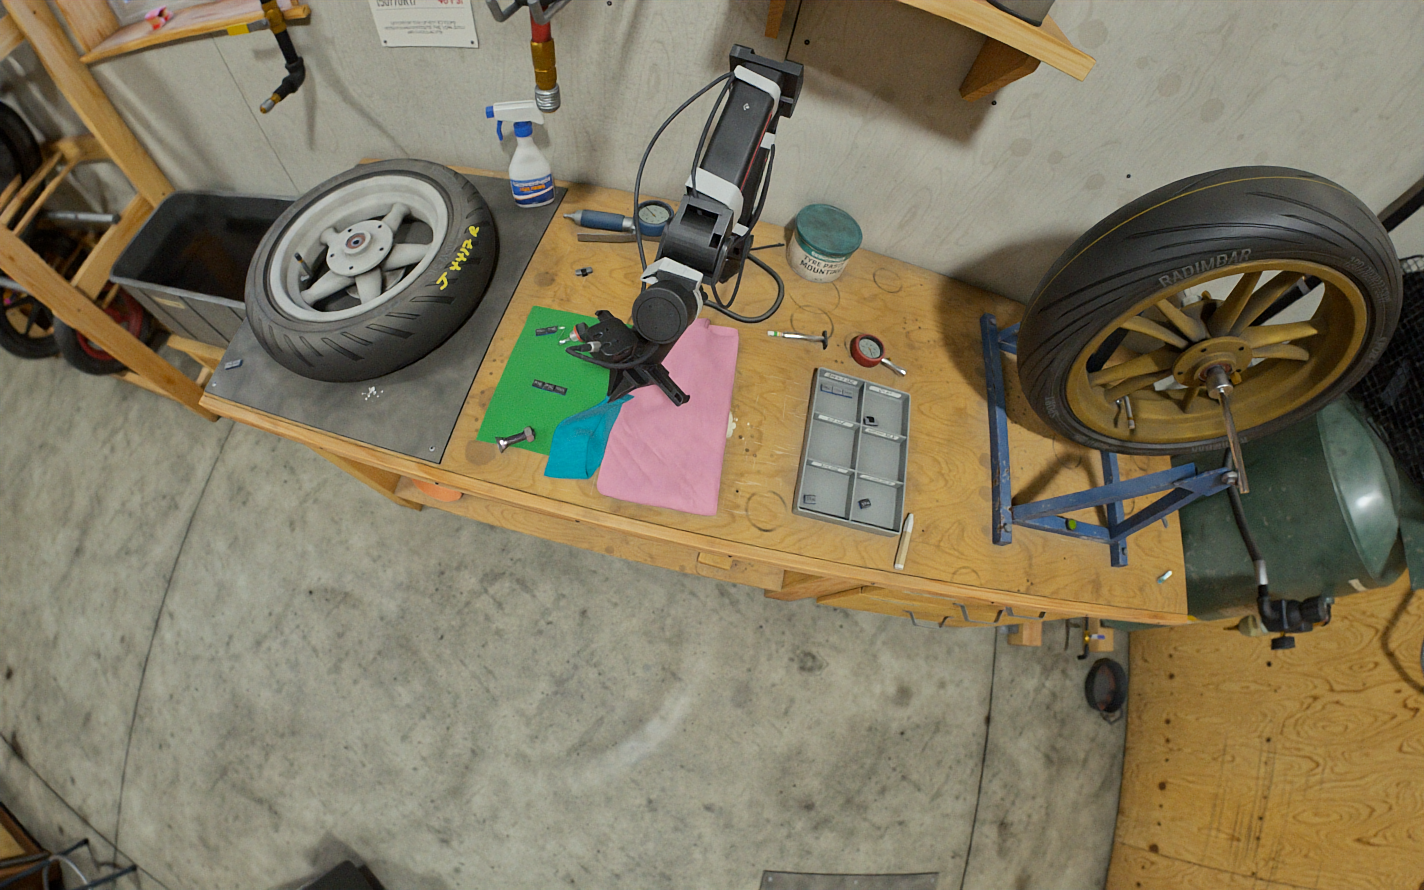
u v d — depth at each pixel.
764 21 0.602
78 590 1.119
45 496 1.205
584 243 0.893
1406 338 0.442
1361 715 0.589
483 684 1.324
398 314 0.652
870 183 0.831
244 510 1.393
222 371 0.695
